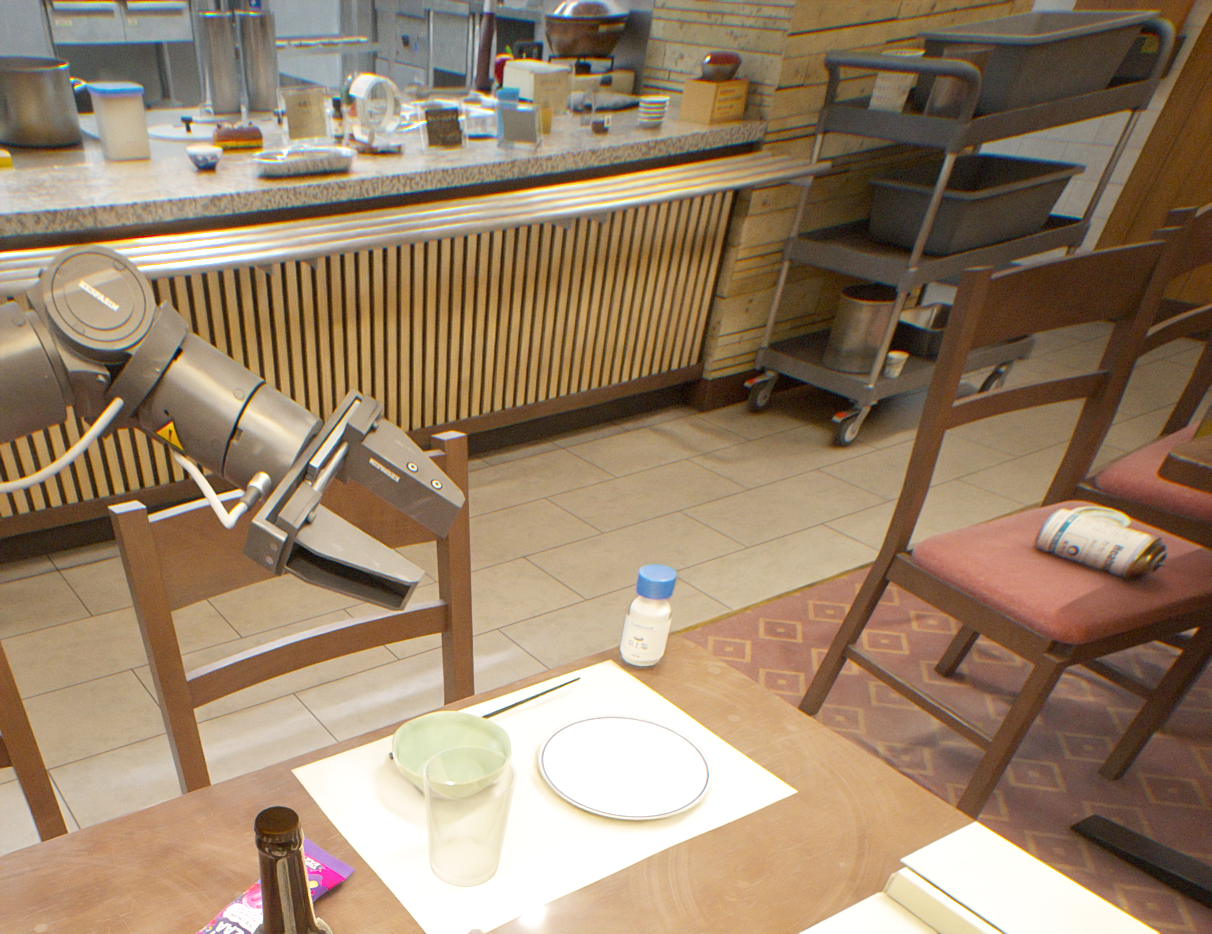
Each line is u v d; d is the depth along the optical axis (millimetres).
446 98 3433
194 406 541
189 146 2791
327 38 4800
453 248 2800
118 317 526
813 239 3310
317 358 2792
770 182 2844
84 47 5820
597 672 1026
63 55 5794
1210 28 3734
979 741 1858
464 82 6356
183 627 2514
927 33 2961
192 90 6183
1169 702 1932
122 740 2166
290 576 2713
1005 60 2850
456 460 1174
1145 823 1971
